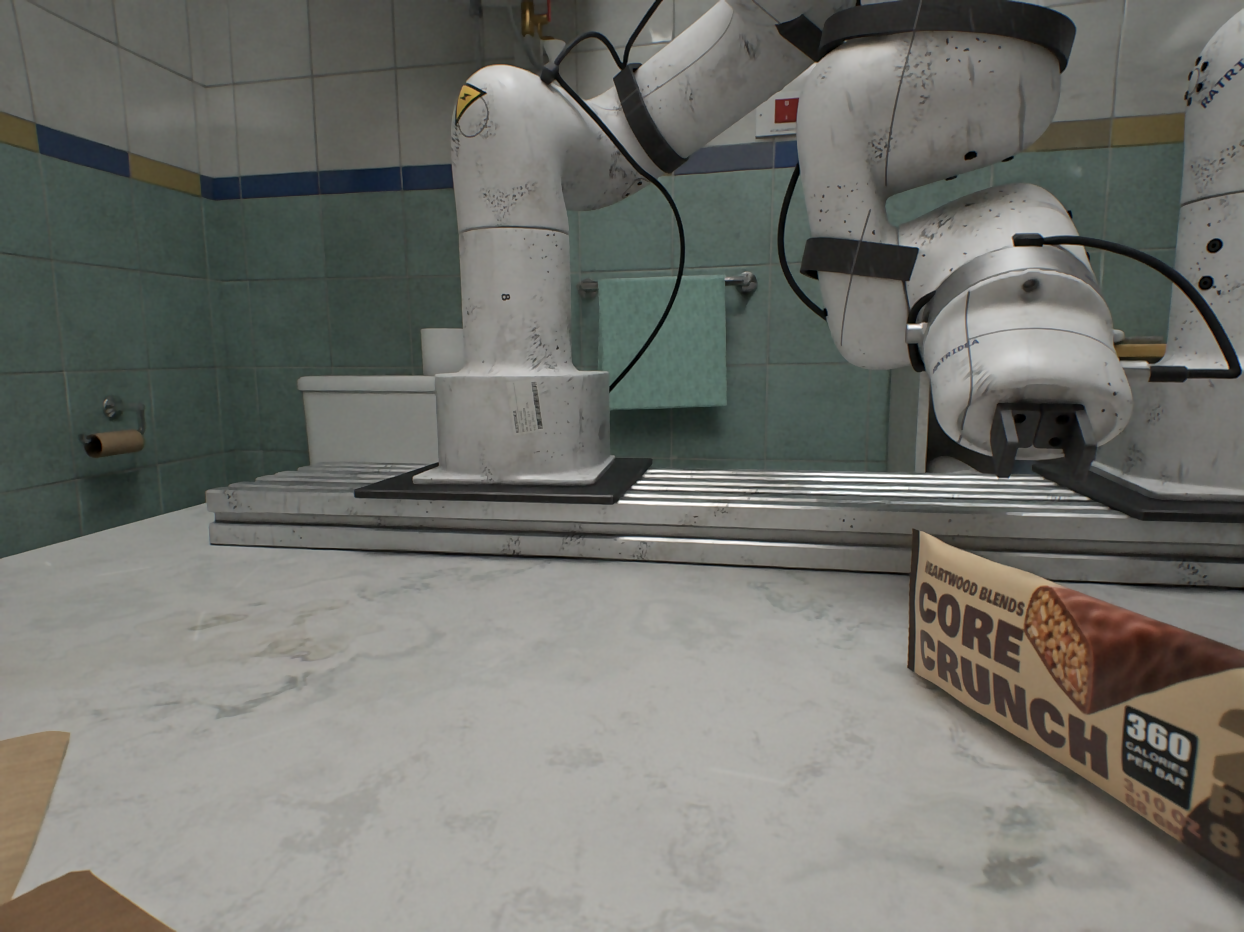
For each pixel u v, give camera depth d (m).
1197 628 0.370
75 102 1.454
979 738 0.269
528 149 0.511
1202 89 0.457
